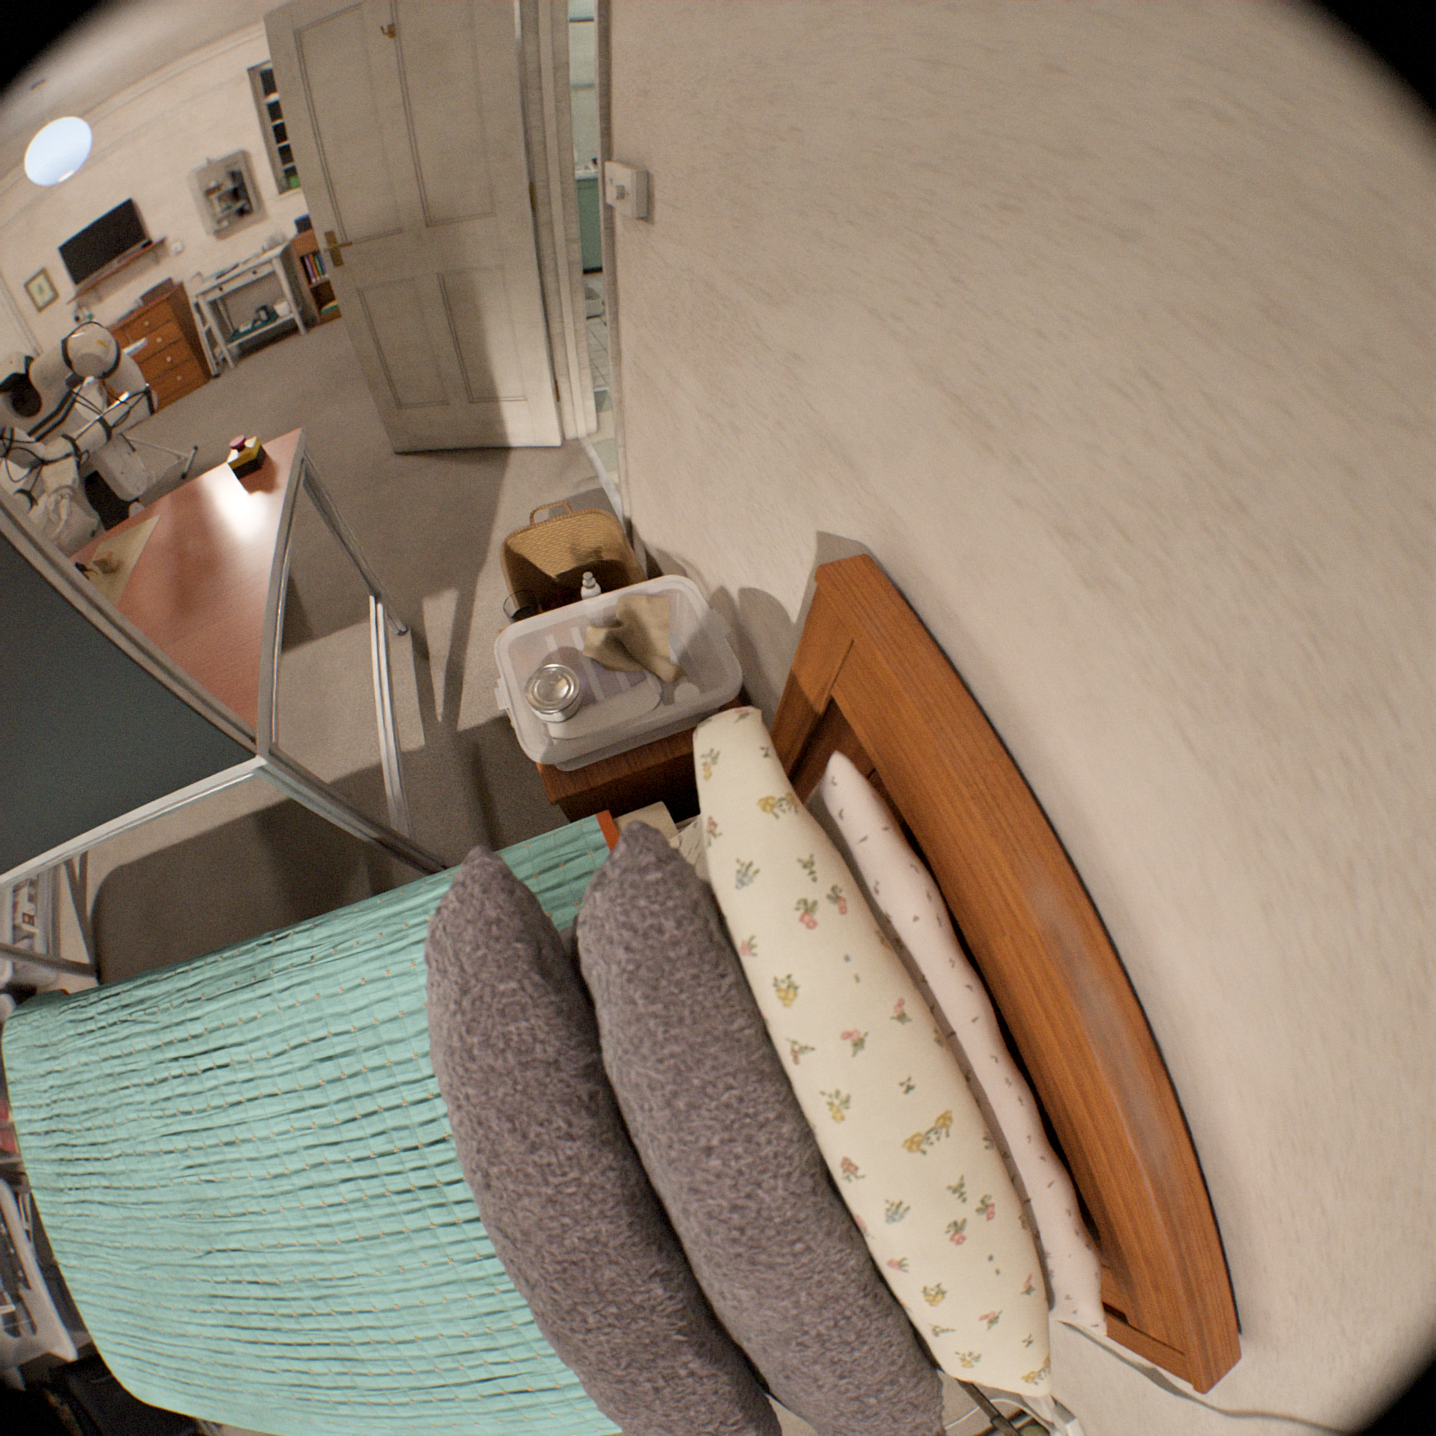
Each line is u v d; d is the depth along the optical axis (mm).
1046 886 373
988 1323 244
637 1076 361
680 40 326
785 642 835
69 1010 554
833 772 495
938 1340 254
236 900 1220
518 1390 399
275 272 2522
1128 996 333
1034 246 219
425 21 523
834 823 491
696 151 449
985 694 455
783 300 476
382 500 1931
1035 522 333
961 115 190
